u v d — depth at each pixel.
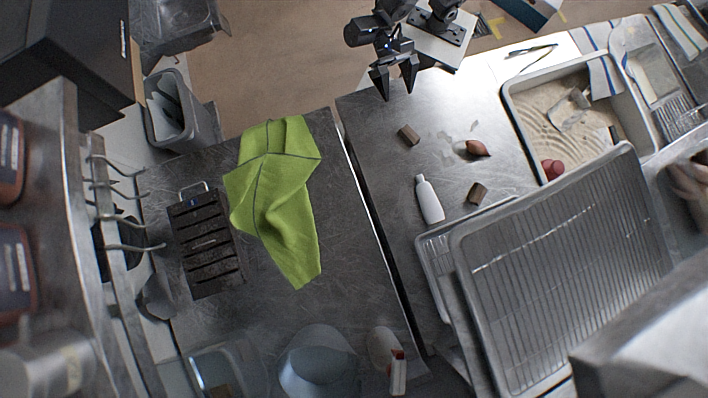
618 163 0.504
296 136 0.889
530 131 1.013
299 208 0.842
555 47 0.951
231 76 1.936
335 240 0.827
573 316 0.439
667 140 0.873
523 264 0.465
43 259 0.297
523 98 1.034
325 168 0.874
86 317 0.282
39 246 0.300
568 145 0.999
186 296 0.789
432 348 0.755
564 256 0.466
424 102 0.921
